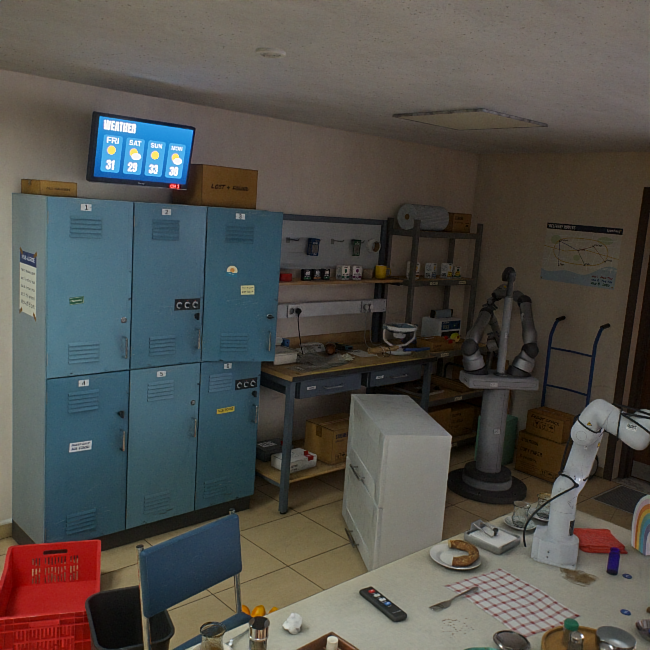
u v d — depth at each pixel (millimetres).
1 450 3670
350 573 3632
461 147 5485
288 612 1939
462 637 1883
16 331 3544
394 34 2162
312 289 4927
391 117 4040
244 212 3780
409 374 4869
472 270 5671
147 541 3819
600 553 2424
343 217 4956
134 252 3479
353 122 4393
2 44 2772
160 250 3572
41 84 3501
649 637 1912
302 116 4278
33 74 3448
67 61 3027
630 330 5053
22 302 3458
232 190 3910
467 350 4694
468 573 2221
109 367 3492
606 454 5239
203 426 3932
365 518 3779
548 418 5085
